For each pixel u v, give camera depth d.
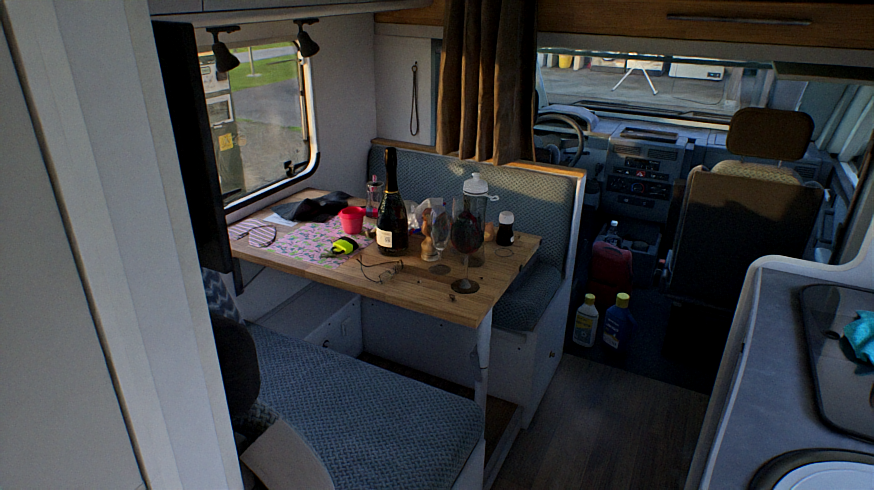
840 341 1.151
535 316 1.927
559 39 2.028
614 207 3.244
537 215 2.202
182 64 0.569
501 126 2.049
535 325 1.978
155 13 1.152
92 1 0.444
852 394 1.004
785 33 1.714
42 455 0.485
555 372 2.461
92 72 0.455
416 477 1.262
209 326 0.630
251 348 0.750
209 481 0.683
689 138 3.099
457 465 1.336
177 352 0.596
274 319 2.076
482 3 1.894
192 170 0.626
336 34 2.150
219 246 0.657
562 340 2.470
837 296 1.315
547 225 2.198
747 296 1.520
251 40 1.770
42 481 0.490
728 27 1.776
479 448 1.458
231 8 1.322
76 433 0.510
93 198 0.475
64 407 0.494
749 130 1.942
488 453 1.900
